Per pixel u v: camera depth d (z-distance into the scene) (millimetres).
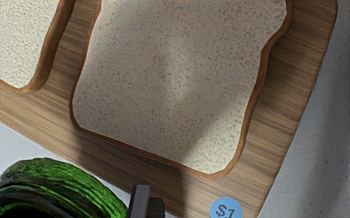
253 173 193
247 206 194
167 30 191
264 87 191
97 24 203
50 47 217
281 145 189
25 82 217
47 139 228
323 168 199
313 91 200
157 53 193
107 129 202
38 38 214
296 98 186
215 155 185
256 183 192
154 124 194
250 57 180
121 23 198
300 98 185
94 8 218
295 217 204
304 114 202
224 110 184
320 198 199
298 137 203
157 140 194
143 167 210
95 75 203
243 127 181
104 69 202
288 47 187
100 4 202
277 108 189
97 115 203
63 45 224
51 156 249
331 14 179
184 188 204
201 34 186
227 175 197
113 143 201
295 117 186
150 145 195
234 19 181
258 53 178
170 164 192
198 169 188
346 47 194
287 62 187
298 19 185
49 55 219
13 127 237
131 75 197
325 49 182
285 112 188
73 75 222
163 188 207
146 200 141
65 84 224
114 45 200
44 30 213
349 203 194
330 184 198
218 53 184
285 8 174
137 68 196
